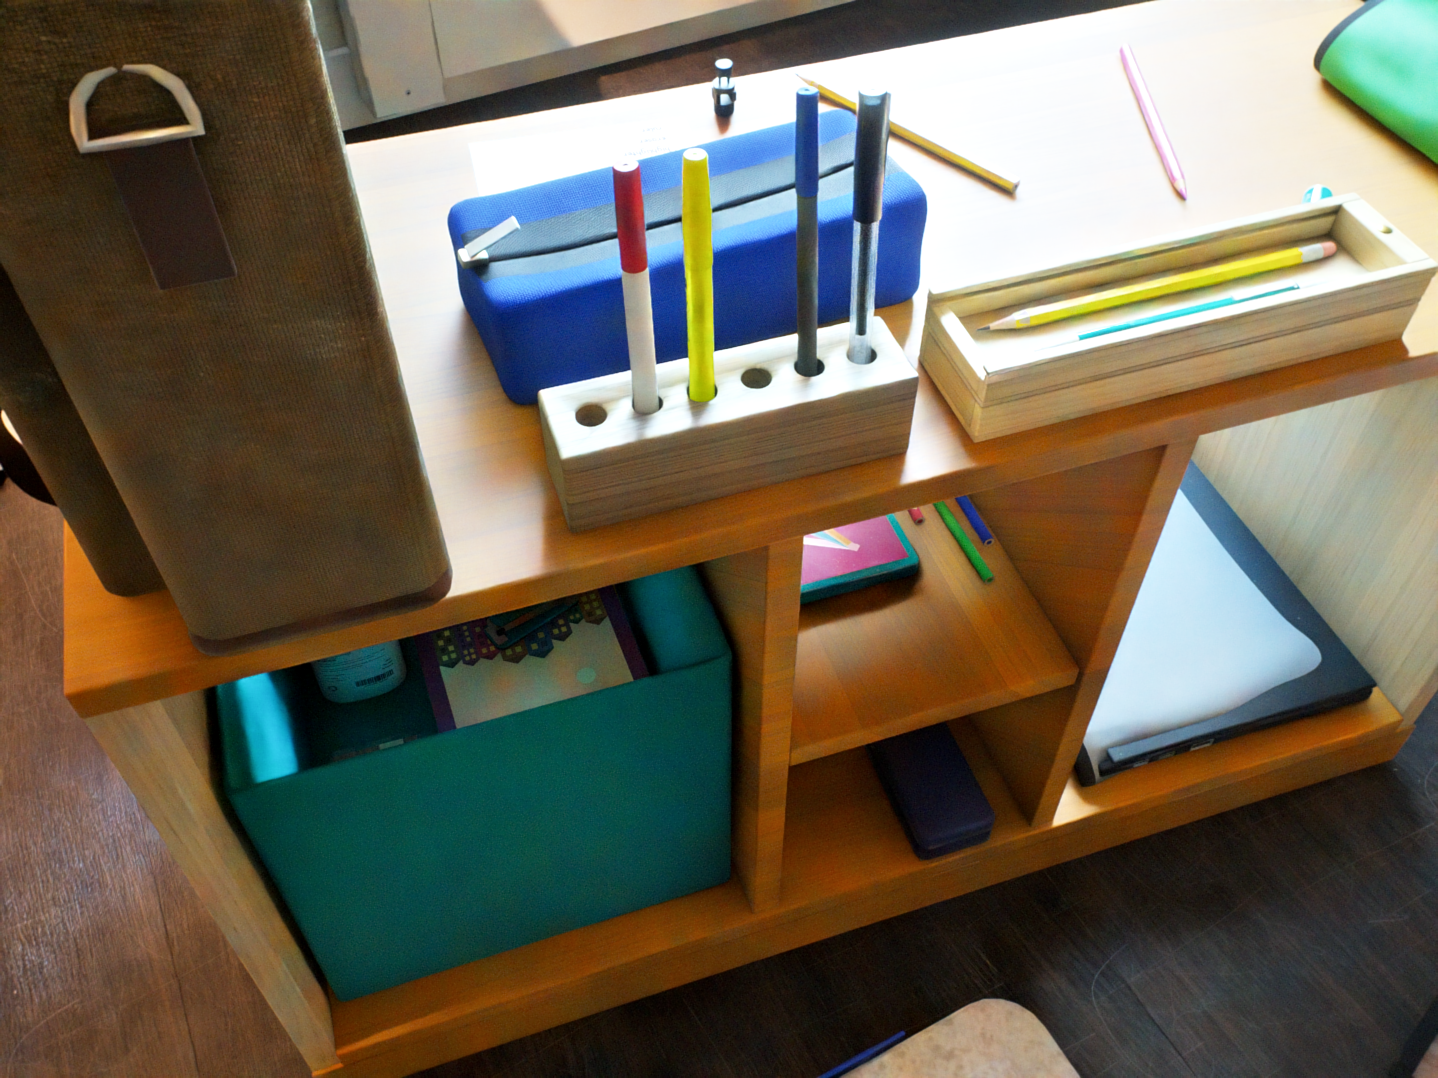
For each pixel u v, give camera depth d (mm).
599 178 627
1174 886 930
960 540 813
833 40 1731
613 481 535
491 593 534
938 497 583
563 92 1648
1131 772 919
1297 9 847
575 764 701
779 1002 876
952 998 877
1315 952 899
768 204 623
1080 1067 848
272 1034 864
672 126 761
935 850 863
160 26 332
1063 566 749
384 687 950
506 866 756
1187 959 895
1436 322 640
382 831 688
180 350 400
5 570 1129
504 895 779
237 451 434
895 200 608
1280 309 587
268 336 406
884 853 878
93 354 392
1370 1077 845
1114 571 694
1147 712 913
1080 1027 864
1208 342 587
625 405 538
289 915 751
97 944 906
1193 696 924
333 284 400
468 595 531
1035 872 937
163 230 366
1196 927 910
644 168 633
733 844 857
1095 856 946
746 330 622
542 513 559
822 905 863
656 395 537
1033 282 606
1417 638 917
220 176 364
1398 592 923
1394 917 916
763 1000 877
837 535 807
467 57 1538
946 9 1784
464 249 599
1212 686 930
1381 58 745
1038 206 707
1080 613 742
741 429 537
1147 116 756
